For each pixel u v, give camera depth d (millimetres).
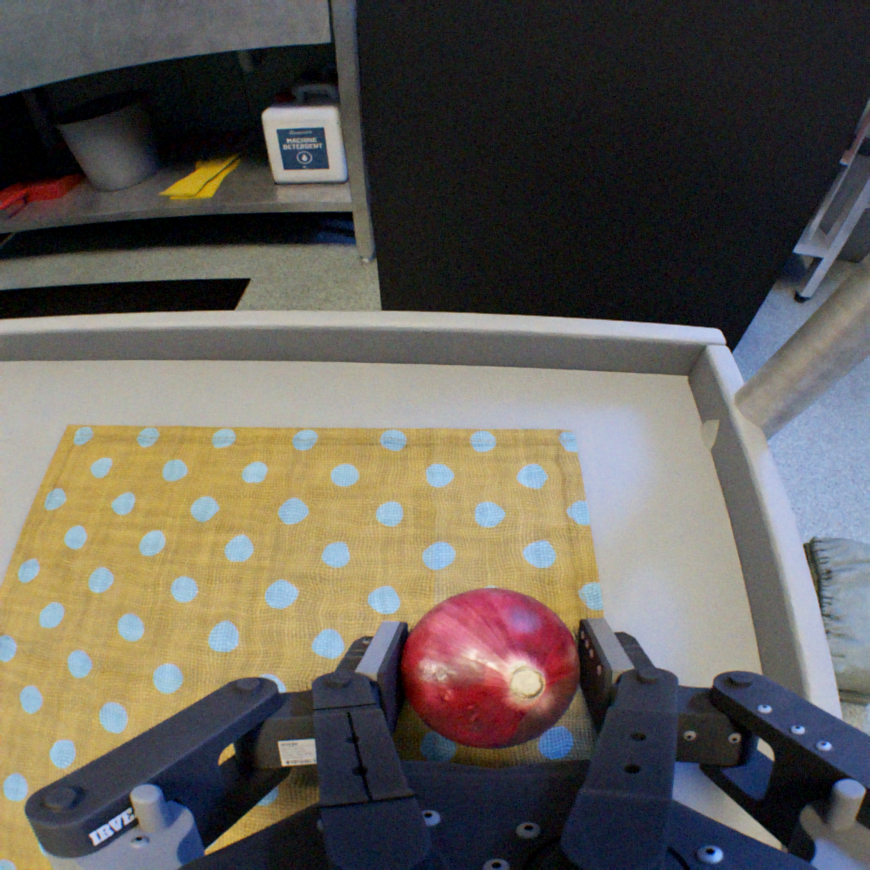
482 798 64
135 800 57
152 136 1205
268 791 89
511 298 506
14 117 1308
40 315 1180
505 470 198
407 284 582
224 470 196
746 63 236
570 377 230
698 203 325
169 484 191
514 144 375
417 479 195
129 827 57
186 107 1423
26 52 745
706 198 319
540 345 221
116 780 61
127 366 232
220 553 174
